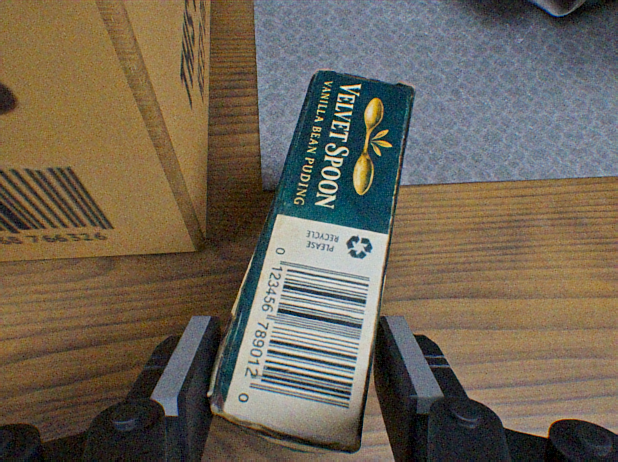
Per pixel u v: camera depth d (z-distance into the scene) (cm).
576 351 19.8
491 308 20.4
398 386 9.4
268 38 27.6
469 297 20.6
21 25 9.7
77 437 7.9
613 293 21.1
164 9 14.2
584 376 19.3
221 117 24.7
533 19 29.8
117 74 11.1
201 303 19.7
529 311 20.5
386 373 10.7
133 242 19.3
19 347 18.5
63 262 20.3
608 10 30.7
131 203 16.5
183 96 16.8
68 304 19.4
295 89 25.8
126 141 13.4
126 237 18.8
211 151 23.6
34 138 12.9
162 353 10.6
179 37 16.6
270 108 25.0
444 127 25.1
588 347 19.9
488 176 23.7
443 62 27.5
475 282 21.0
